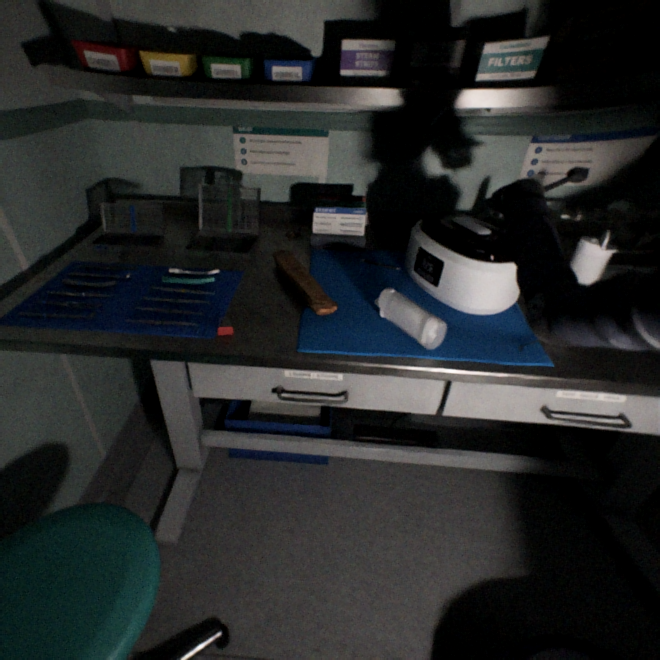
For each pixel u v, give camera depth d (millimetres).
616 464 1440
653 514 1597
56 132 1220
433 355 846
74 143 1294
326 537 1463
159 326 904
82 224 1351
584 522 1544
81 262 1137
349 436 1822
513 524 1521
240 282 1073
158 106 1314
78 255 1177
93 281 1054
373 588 1336
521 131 1273
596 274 958
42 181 1169
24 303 967
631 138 1278
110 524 843
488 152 1318
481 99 1011
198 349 847
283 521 1506
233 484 1622
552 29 1156
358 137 1322
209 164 1407
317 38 1187
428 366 819
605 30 1020
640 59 1042
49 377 1244
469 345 873
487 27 1154
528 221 728
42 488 1258
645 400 841
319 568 1380
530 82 1047
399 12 1145
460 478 1667
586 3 1137
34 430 1201
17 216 1090
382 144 1328
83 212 1353
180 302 982
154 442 1777
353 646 1219
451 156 1333
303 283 980
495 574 1384
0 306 959
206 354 839
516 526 1515
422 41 1030
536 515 1552
